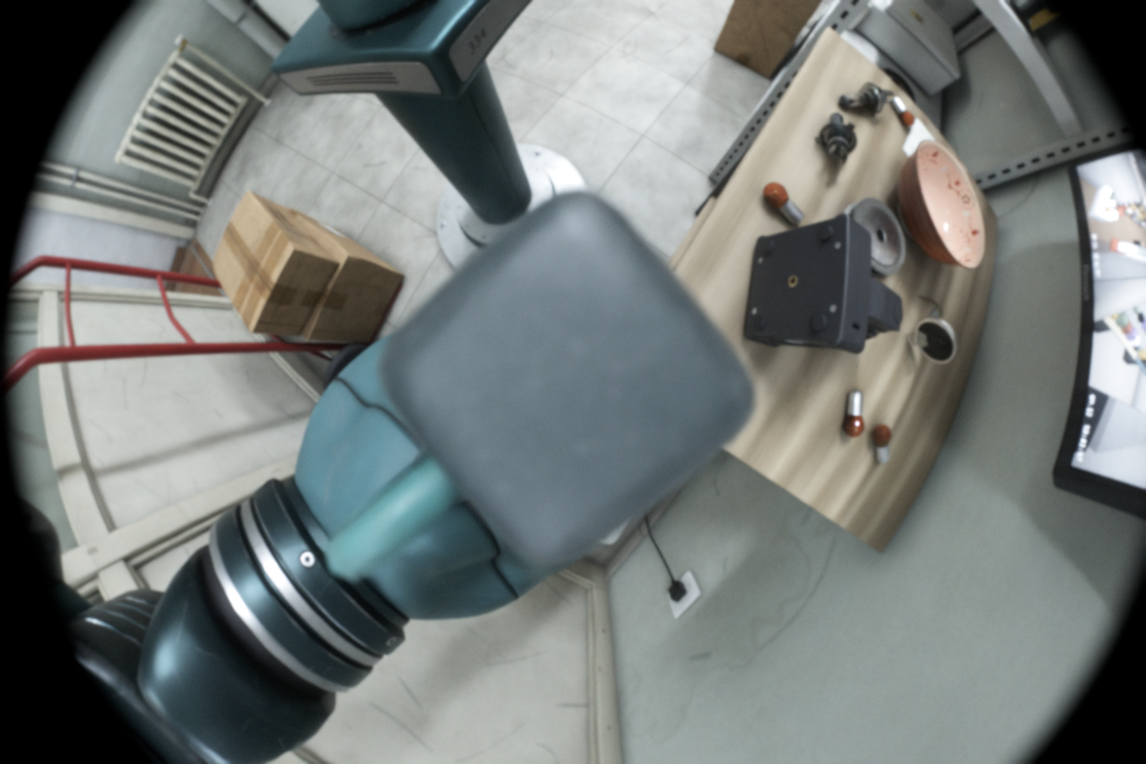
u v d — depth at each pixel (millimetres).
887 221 238
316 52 181
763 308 247
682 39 932
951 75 320
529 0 247
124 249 496
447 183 966
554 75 942
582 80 946
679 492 975
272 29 568
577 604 843
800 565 429
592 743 399
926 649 165
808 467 286
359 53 187
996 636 97
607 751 380
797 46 844
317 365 998
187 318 597
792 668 304
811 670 277
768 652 359
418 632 481
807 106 259
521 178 702
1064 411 126
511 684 481
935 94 439
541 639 646
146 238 621
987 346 276
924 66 364
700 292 272
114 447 186
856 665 229
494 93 420
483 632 577
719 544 654
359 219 965
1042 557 94
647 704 459
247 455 514
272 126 906
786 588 422
